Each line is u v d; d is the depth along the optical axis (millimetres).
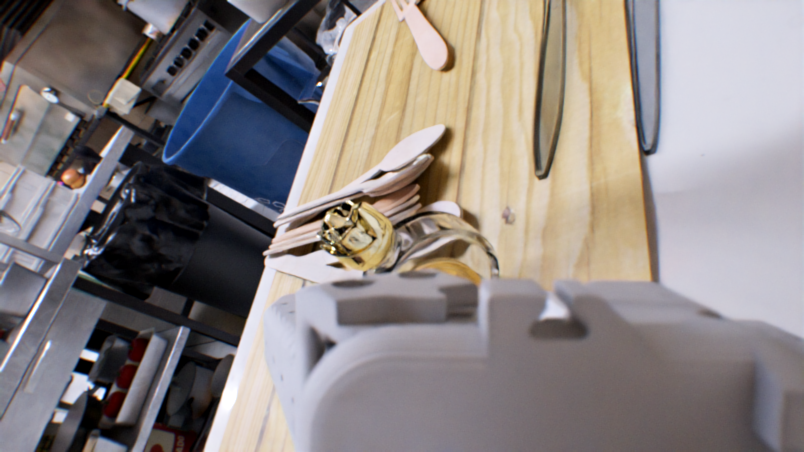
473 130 259
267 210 2968
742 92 163
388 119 337
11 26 3152
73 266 1436
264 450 260
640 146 182
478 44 297
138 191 1798
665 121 180
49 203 1978
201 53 2977
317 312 62
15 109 3444
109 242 1727
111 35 3508
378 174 311
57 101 3197
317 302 62
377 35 430
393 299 57
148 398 1552
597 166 189
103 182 2115
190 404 1832
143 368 1578
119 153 2193
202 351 2679
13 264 1385
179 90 3327
